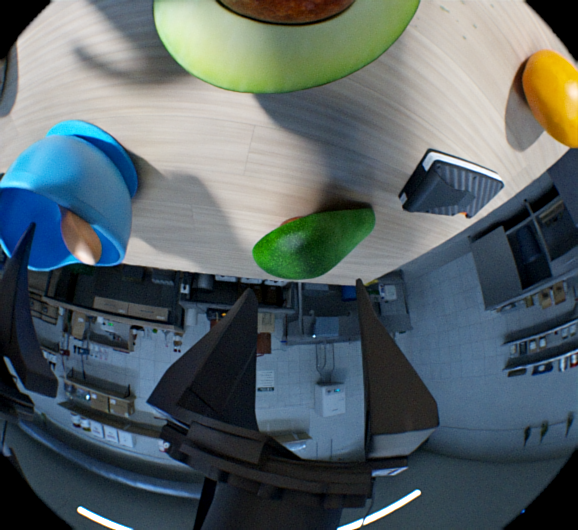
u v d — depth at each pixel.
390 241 0.232
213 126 0.101
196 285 2.098
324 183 0.148
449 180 0.114
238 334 0.109
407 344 3.164
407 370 0.056
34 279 1.397
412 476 1.494
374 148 0.116
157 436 1.522
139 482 0.986
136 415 1.652
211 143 0.112
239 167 0.132
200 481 1.490
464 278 2.413
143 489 0.944
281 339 2.627
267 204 0.171
